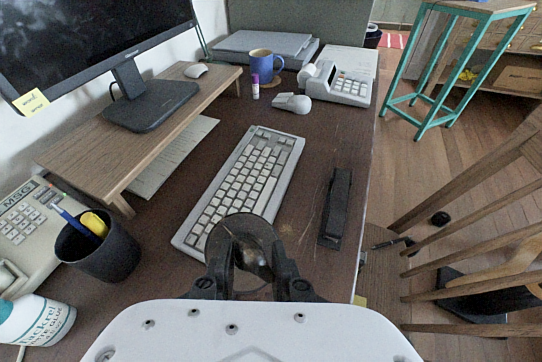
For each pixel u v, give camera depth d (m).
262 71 0.693
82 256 0.317
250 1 0.959
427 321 0.799
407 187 1.246
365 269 0.562
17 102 0.289
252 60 0.679
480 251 0.370
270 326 0.065
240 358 0.054
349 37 0.882
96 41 0.363
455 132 1.542
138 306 0.073
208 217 0.367
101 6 0.353
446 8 1.076
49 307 0.256
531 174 1.225
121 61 0.417
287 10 0.918
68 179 0.365
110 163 0.385
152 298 0.308
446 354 0.725
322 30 0.911
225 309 0.072
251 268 0.119
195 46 0.930
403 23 3.159
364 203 0.392
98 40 0.366
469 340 0.743
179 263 0.343
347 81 0.644
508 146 0.368
